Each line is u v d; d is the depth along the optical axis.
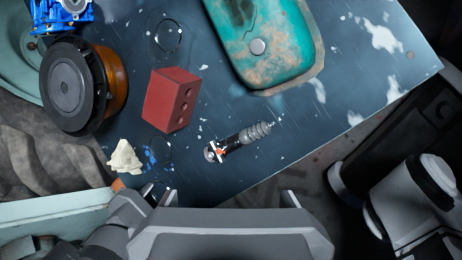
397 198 0.523
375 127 1.071
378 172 0.921
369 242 1.190
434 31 0.882
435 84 0.775
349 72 0.316
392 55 0.288
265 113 0.379
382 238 0.561
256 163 0.405
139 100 0.482
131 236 0.165
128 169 0.495
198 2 0.384
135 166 0.496
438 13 0.860
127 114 0.505
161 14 0.418
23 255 0.533
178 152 0.469
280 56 0.303
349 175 0.967
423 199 0.475
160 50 0.435
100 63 0.395
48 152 0.596
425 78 0.277
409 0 0.896
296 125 0.363
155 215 0.166
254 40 0.306
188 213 0.169
